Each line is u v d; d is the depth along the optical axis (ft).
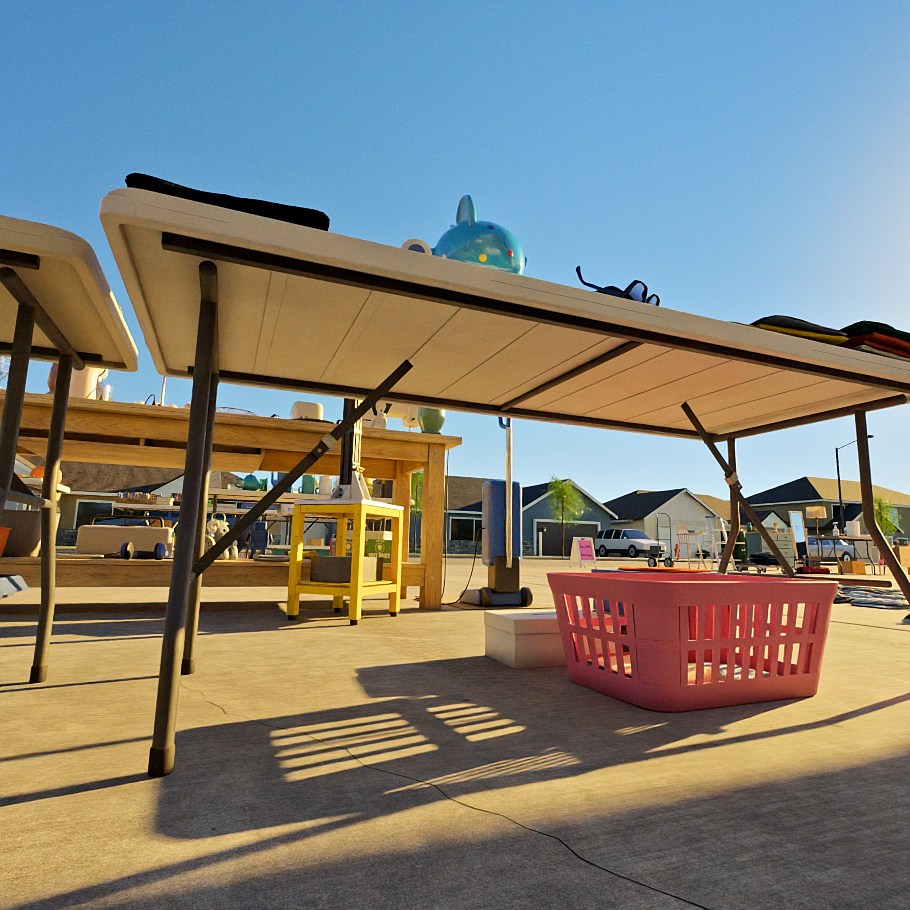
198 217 2.479
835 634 7.239
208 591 11.652
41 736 2.788
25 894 1.543
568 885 1.636
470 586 15.203
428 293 3.038
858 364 4.063
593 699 3.722
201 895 1.552
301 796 2.178
